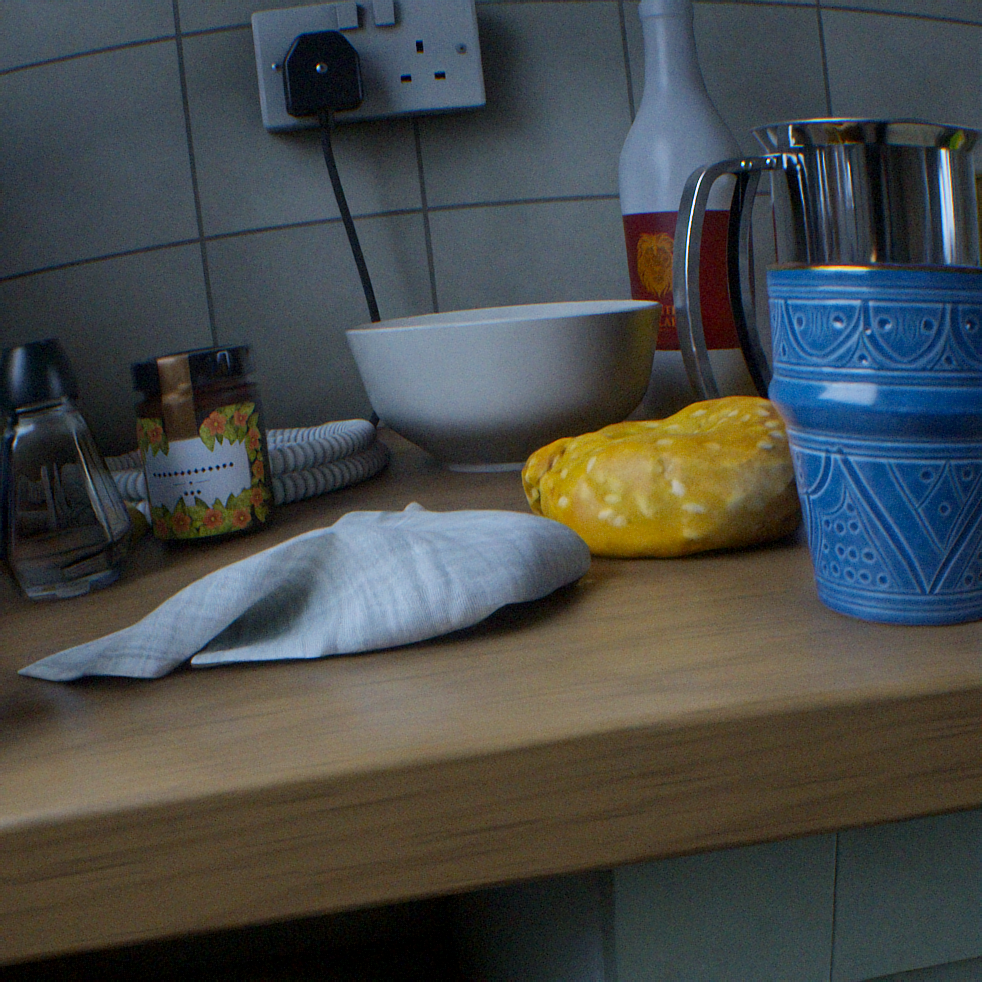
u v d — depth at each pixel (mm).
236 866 301
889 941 386
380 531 364
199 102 714
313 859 303
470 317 700
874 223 476
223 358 506
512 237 789
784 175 496
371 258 783
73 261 751
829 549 351
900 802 321
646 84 660
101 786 298
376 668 354
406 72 695
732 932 375
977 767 320
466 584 360
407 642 364
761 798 314
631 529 427
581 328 563
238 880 303
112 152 720
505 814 306
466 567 363
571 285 810
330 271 783
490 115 747
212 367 505
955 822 370
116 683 371
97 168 724
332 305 794
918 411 305
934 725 312
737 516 417
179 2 677
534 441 607
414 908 1020
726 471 411
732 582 401
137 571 512
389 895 311
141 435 525
